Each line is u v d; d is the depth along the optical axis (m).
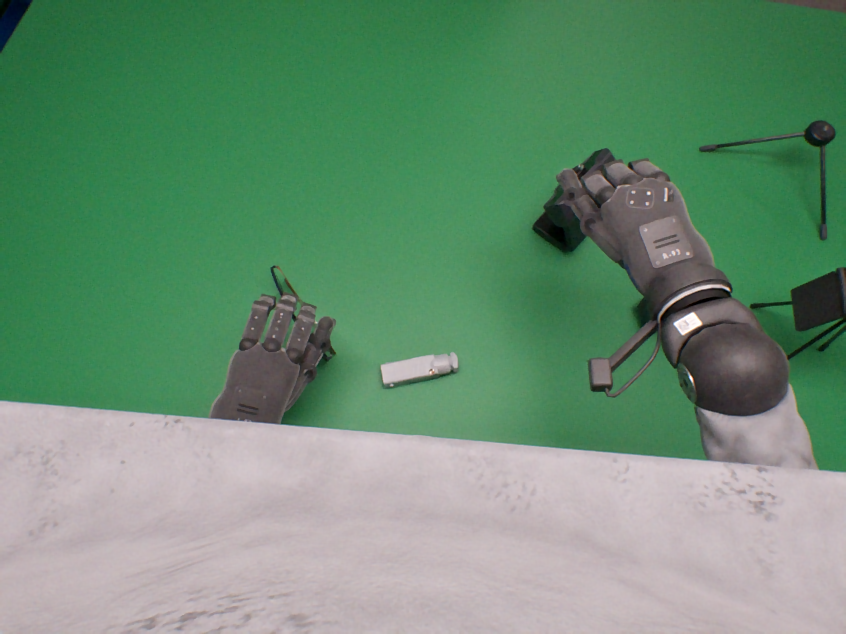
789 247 0.765
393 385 0.664
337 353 0.689
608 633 0.066
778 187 0.802
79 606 0.070
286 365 0.539
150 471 0.129
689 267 0.429
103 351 0.681
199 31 0.879
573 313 0.719
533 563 0.092
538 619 0.067
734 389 0.373
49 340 0.684
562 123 0.833
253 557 0.087
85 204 0.757
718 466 0.135
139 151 0.792
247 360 0.530
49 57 0.850
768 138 0.766
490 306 0.719
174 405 0.659
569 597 0.076
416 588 0.072
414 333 0.702
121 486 0.127
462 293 0.725
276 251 0.739
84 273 0.719
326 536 0.099
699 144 0.827
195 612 0.065
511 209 0.775
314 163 0.793
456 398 0.673
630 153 0.817
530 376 0.686
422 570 0.080
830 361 0.705
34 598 0.076
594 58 0.884
